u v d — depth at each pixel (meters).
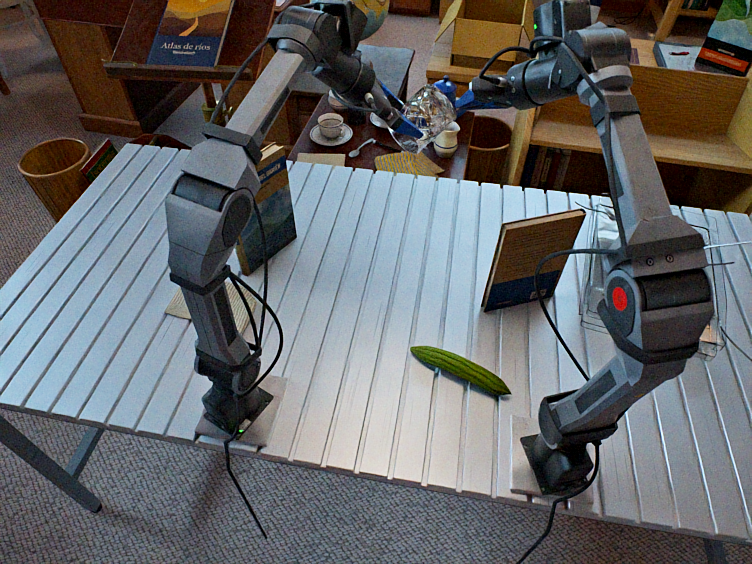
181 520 1.459
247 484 1.530
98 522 1.453
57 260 1.123
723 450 0.837
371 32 1.910
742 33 1.593
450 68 1.766
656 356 0.499
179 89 2.937
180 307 1.031
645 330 0.491
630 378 0.538
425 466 0.833
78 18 2.316
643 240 0.492
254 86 0.637
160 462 1.572
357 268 1.109
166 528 1.445
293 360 0.954
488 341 0.983
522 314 1.027
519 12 1.866
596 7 1.771
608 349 0.971
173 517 1.465
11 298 1.050
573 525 1.453
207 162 0.601
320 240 1.167
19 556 1.390
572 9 0.585
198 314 0.675
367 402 0.898
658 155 1.373
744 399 0.905
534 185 1.728
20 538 1.421
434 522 1.459
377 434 0.857
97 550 1.404
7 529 1.436
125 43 1.540
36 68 3.300
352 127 1.734
